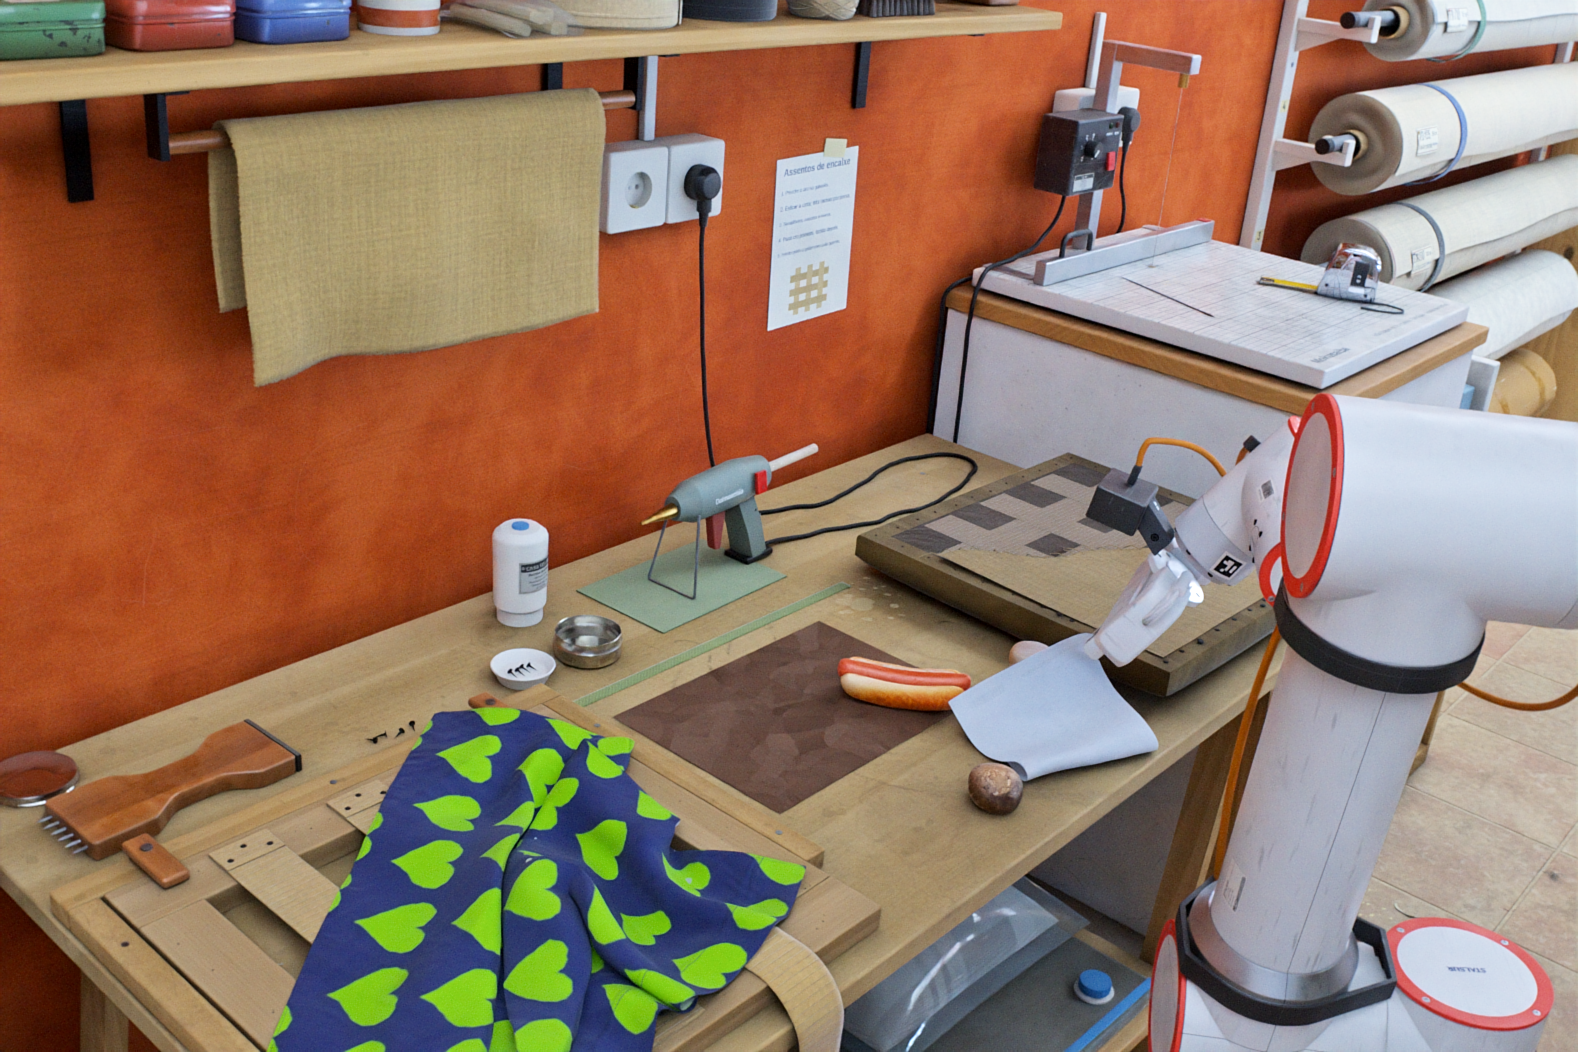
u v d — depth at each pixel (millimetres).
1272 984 1025
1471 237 3180
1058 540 1796
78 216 1248
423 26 1273
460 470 1646
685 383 1867
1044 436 2148
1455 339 2169
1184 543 1377
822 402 2084
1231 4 2576
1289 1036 1043
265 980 1080
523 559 1583
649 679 1543
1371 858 983
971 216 2205
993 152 2194
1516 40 3124
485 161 1355
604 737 1394
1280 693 955
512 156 1375
